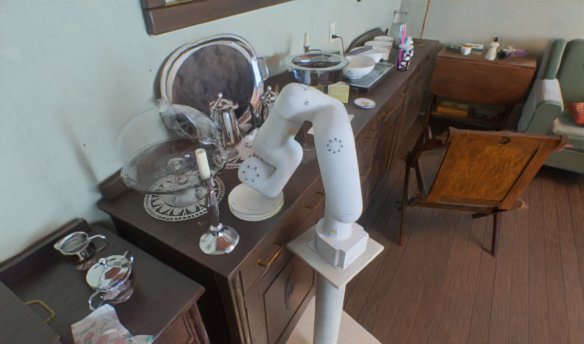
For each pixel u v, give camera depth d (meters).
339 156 0.631
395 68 1.952
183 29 1.060
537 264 1.864
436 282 1.779
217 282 0.834
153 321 0.717
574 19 2.530
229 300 0.856
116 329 0.689
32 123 0.772
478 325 1.575
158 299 0.761
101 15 0.831
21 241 0.831
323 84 1.344
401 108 2.066
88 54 0.833
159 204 0.953
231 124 1.069
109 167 0.981
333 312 1.129
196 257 0.786
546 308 1.640
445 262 1.890
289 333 1.417
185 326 0.813
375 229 2.120
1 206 0.769
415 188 2.467
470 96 2.831
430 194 1.711
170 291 0.779
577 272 1.814
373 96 1.598
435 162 1.958
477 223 2.146
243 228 0.864
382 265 1.881
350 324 1.579
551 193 2.385
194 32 1.102
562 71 2.545
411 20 3.131
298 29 1.668
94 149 0.924
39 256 0.841
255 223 0.879
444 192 1.691
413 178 2.572
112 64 0.894
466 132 1.407
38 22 0.723
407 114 2.625
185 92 1.111
